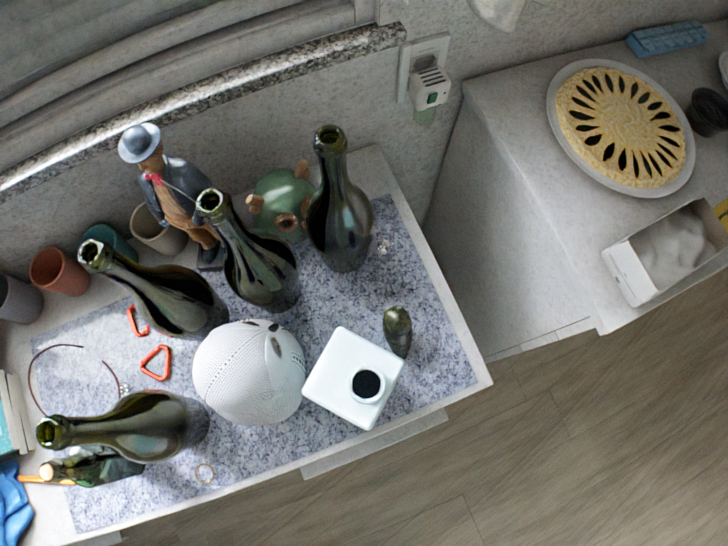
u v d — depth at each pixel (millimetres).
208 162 615
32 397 608
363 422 405
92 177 530
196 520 1224
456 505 1236
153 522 1219
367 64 556
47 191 510
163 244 624
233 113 543
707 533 1167
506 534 1204
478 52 615
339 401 411
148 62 455
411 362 625
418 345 632
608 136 609
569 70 655
